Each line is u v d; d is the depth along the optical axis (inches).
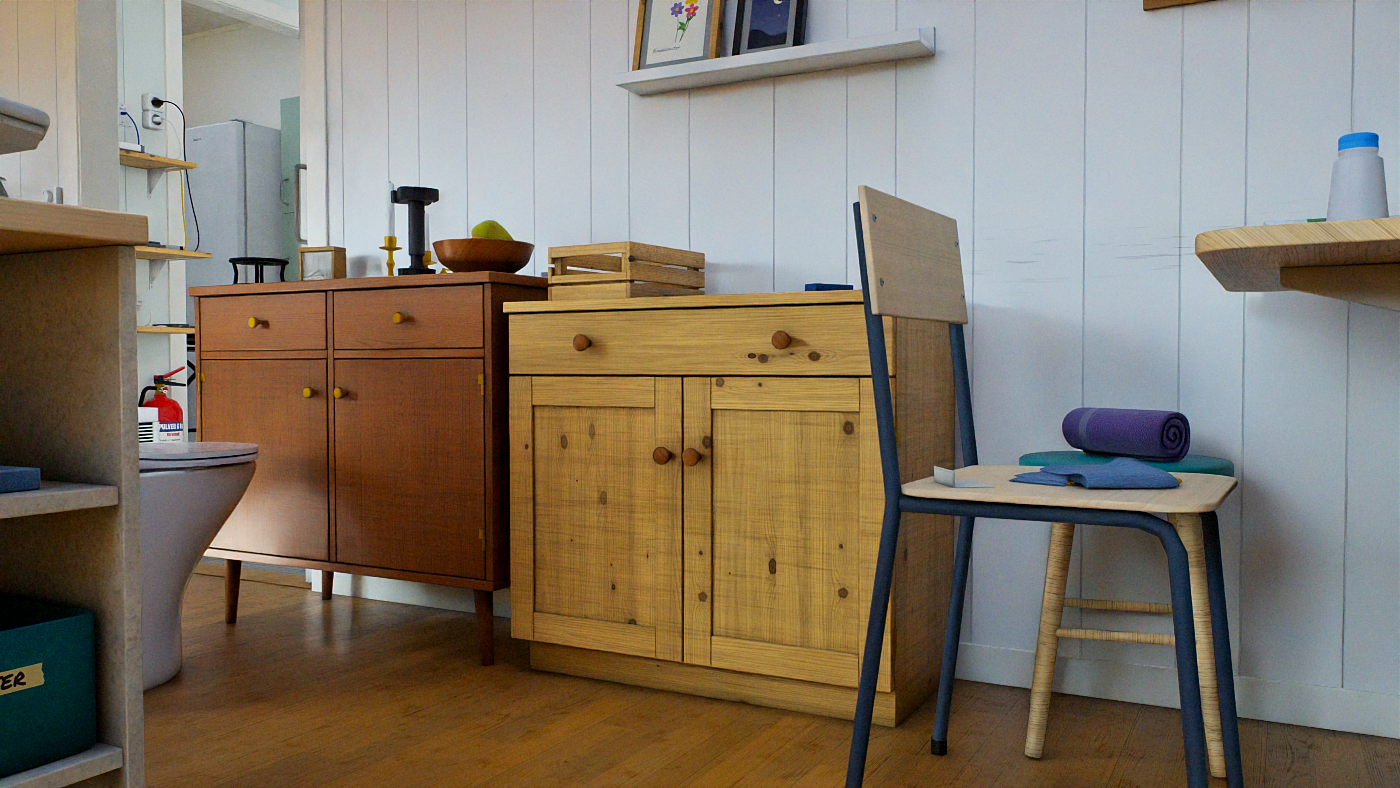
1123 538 75.73
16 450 43.26
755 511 72.74
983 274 79.82
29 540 43.00
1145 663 75.27
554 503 80.53
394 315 85.31
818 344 70.03
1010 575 79.48
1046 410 77.96
